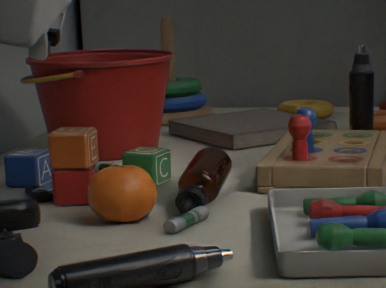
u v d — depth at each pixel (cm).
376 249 72.1
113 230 80.3
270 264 69.9
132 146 109.8
